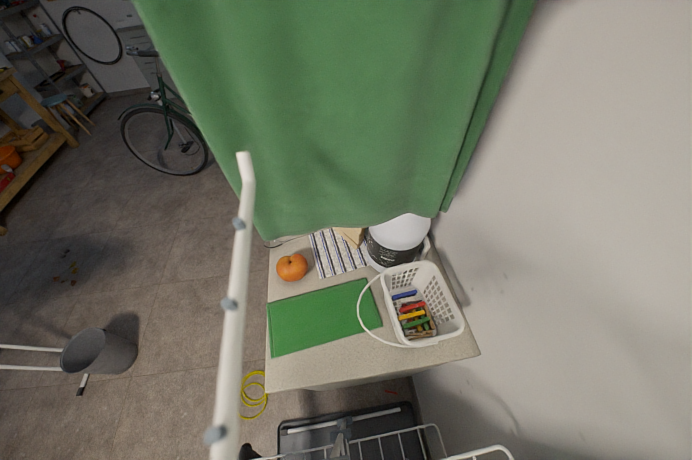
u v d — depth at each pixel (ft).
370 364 1.815
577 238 0.988
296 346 1.892
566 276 1.061
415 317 1.959
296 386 1.739
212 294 5.255
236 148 0.783
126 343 4.336
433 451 3.316
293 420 3.816
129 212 6.826
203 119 0.674
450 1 0.559
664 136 0.663
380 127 0.777
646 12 0.643
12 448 3.583
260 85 0.638
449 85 0.736
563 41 0.912
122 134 6.262
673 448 0.699
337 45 0.593
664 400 0.726
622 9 0.700
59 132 8.476
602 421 0.946
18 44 7.637
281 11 0.529
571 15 0.861
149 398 4.086
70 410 3.954
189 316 4.968
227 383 0.330
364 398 4.051
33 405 3.981
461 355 1.831
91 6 8.939
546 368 1.228
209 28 0.537
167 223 6.528
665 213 0.688
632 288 0.803
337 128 0.790
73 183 7.735
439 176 1.030
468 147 0.979
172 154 8.493
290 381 1.759
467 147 0.982
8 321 4.922
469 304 1.930
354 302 2.093
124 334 4.757
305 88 0.686
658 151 0.683
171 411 3.971
